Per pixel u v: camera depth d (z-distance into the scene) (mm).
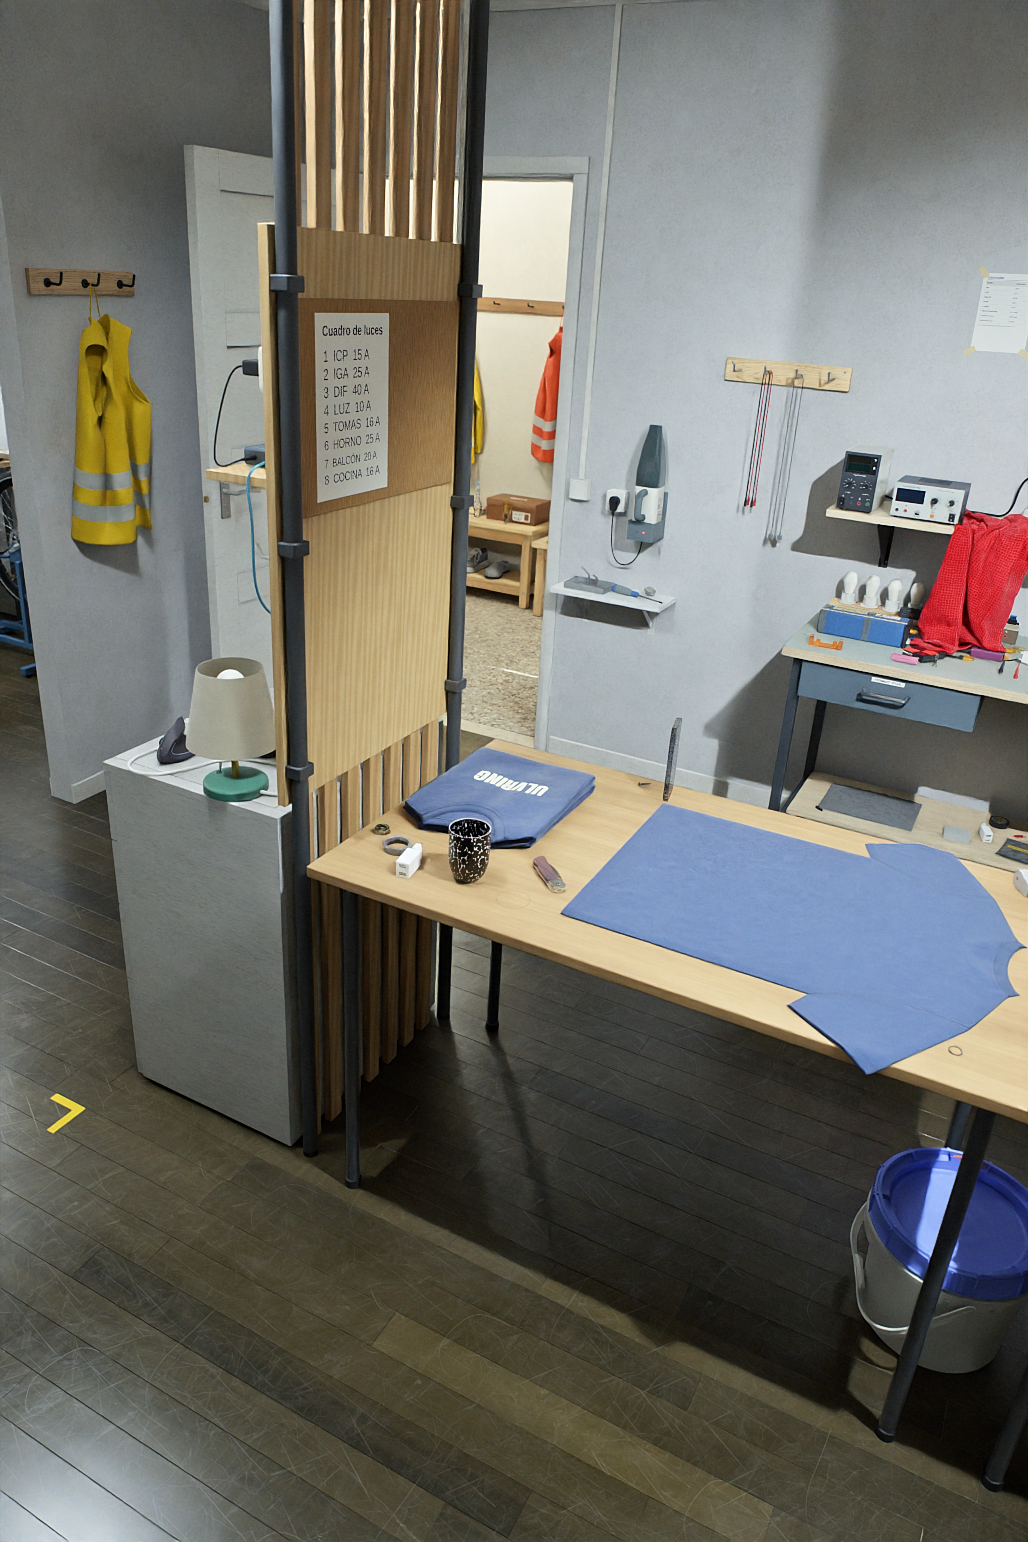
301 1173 2235
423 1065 2564
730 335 3445
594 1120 2425
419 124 1820
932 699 2963
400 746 2256
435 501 2147
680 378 3567
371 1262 2042
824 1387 1851
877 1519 1649
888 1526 1640
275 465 1695
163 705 3971
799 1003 1592
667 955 1699
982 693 2883
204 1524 1591
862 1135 2424
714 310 3442
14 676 4765
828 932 1776
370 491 1932
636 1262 2075
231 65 3525
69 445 3326
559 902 1827
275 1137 2301
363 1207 2162
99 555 3536
